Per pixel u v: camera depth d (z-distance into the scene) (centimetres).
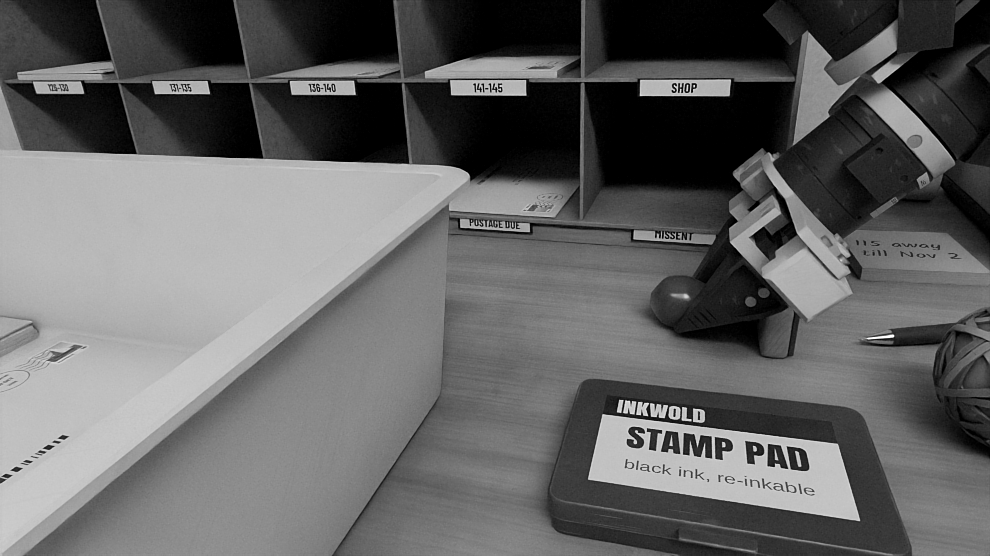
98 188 36.1
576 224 51.7
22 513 10.8
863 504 23.4
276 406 18.5
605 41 54.5
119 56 59.8
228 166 33.1
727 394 29.9
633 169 65.0
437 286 29.8
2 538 10.3
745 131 68.6
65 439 30.5
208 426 15.8
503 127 76.4
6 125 390.8
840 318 39.5
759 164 36.5
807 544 21.9
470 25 64.1
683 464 25.7
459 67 52.6
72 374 35.8
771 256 31.3
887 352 35.7
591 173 53.6
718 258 39.1
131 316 38.5
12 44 64.6
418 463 29.0
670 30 66.9
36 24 66.7
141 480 13.9
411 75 52.8
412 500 26.9
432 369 31.1
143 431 12.7
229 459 16.8
